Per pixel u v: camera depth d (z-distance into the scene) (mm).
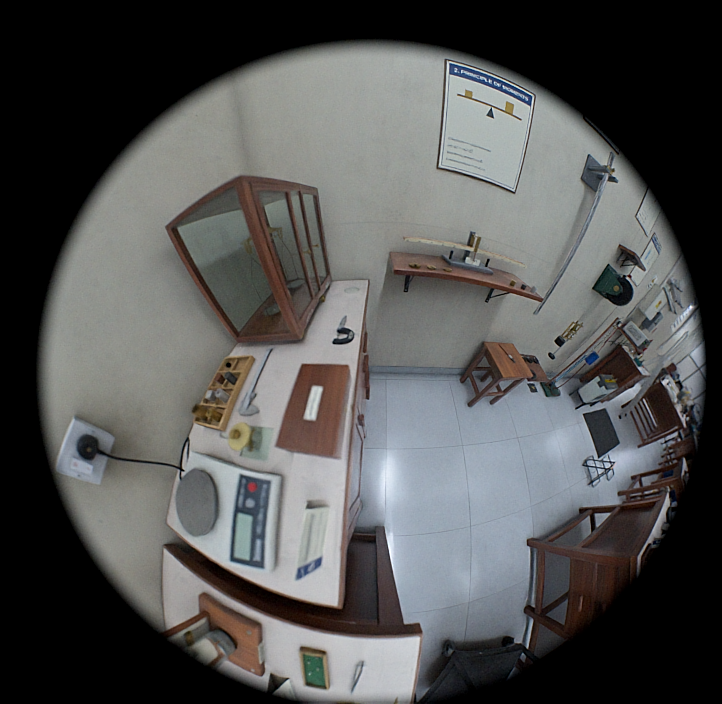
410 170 331
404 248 611
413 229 534
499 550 552
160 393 211
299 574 120
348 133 215
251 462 265
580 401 1130
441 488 882
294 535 192
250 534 156
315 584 138
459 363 1289
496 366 867
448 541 664
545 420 1073
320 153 273
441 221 487
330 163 311
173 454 223
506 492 792
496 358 892
